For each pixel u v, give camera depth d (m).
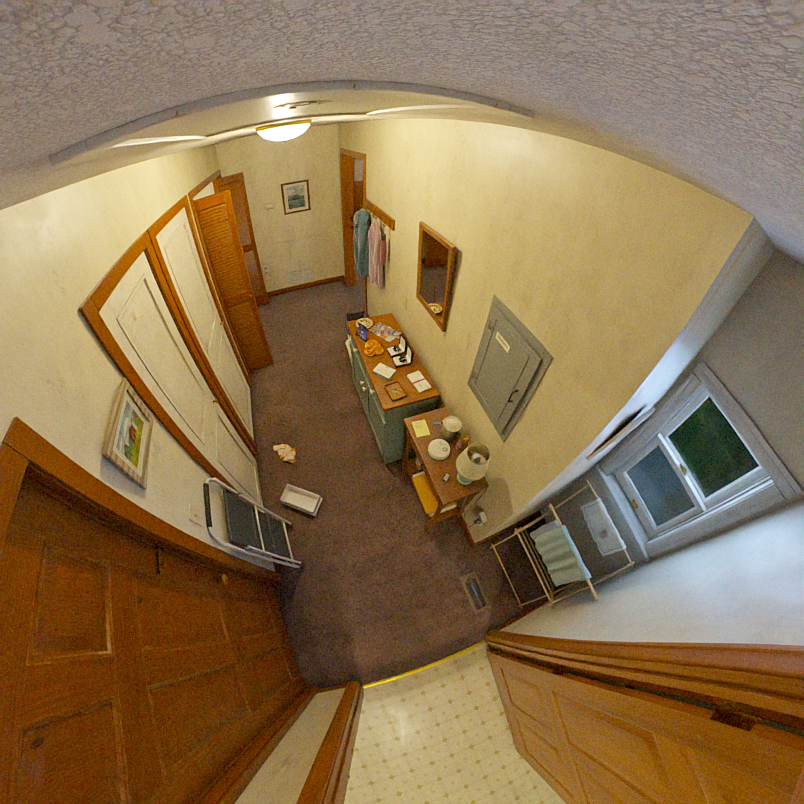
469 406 1.719
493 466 1.599
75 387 0.496
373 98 0.362
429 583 1.963
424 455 1.755
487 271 1.194
